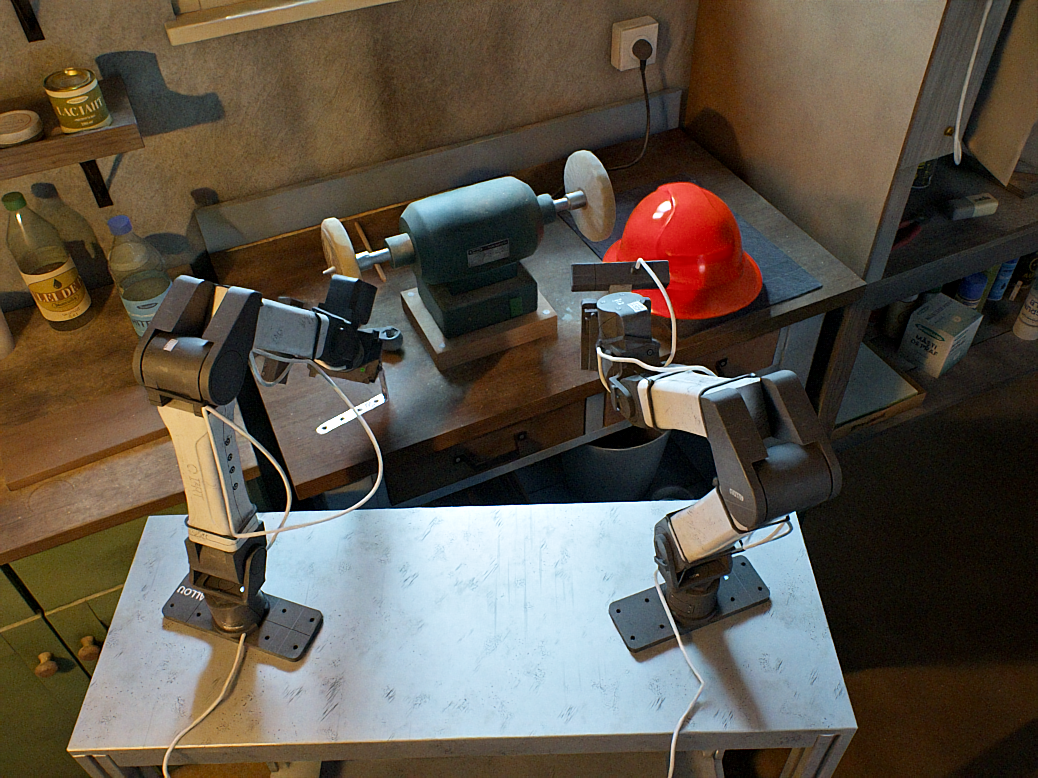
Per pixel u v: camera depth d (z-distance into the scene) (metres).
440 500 2.165
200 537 1.022
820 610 1.122
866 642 2.100
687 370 0.974
